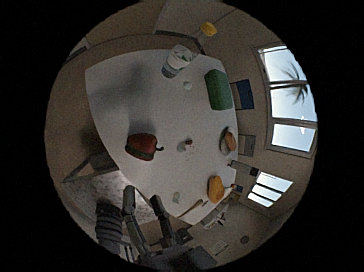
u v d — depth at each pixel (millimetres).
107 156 568
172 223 1371
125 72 167
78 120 418
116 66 145
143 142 169
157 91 233
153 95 229
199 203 405
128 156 211
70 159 338
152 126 242
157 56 204
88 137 522
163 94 244
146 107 224
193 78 295
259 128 984
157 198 97
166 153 277
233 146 432
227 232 1113
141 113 219
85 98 433
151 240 1072
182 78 270
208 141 384
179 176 321
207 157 398
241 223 1173
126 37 445
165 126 264
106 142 171
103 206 192
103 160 543
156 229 1126
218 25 449
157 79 225
